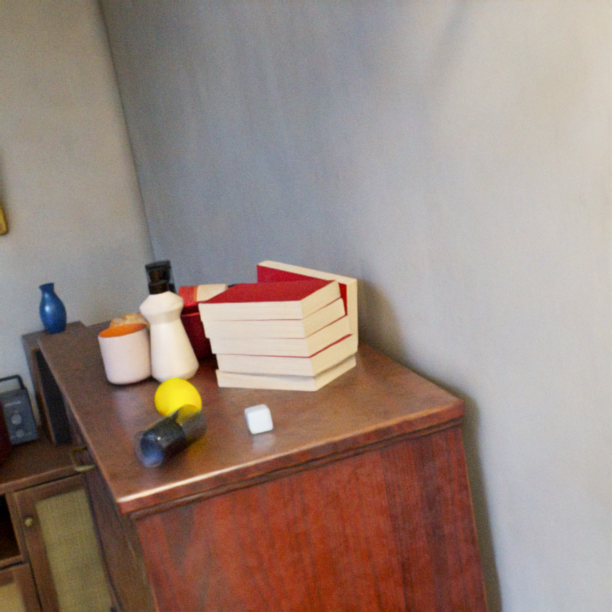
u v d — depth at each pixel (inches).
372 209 67.86
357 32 63.46
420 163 59.53
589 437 49.34
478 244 55.24
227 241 105.98
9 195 141.51
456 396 62.43
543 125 46.75
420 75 56.93
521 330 53.07
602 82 42.00
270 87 81.53
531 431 54.62
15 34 138.41
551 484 53.93
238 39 86.39
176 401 62.30
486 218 53.75
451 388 62.84
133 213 146.55
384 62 60.86
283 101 79.40
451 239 58.10
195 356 72.17
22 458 135.61
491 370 57.29
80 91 141.89
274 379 66.40
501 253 53.13
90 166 143.87
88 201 144.56
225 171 100.24
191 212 118.47
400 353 69.19
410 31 56.81
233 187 98.88
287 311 64.66
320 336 65.20
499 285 54.13
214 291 80.58
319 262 80.39
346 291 69.96
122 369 72.18
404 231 63.89
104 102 143.01
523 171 49.27
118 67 139.36
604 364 46.68
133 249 147.37
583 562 52.71
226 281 110.46
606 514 49.54
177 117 113.85
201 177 109.98
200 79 100.90
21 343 145.15
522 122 48.34
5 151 140.45
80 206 144.37
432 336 63.66
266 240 92.64
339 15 65.43
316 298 65.45
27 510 129.59
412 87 58.19
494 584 63.71
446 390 63.60
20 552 131.04
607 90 41.82
